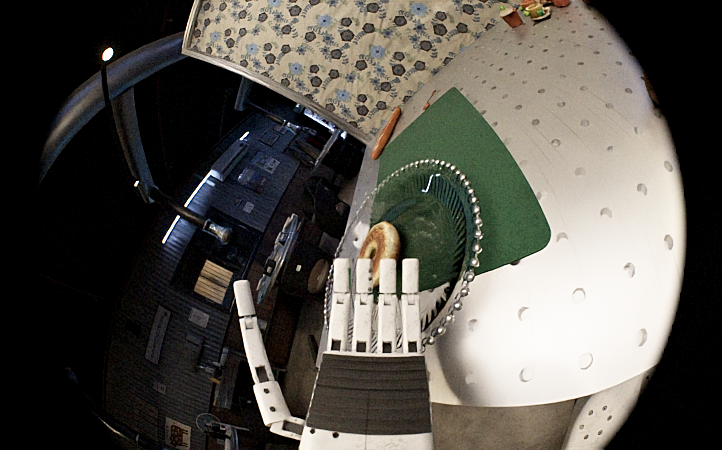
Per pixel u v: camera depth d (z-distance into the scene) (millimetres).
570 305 84
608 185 71
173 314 1849
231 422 1573
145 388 993
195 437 1061
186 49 379
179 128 1784
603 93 59
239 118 3655
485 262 172
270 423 76
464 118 293
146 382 1064
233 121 3452
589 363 50
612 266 59
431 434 69
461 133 286
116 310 1113
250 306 136
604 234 72
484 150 227
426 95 499
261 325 2342
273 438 832
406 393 94
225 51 460
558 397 54
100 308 845
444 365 155
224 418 1550
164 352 1507
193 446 928
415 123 468
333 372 110
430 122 399
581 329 67
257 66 543
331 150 3150
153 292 1747
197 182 2767
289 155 4262
